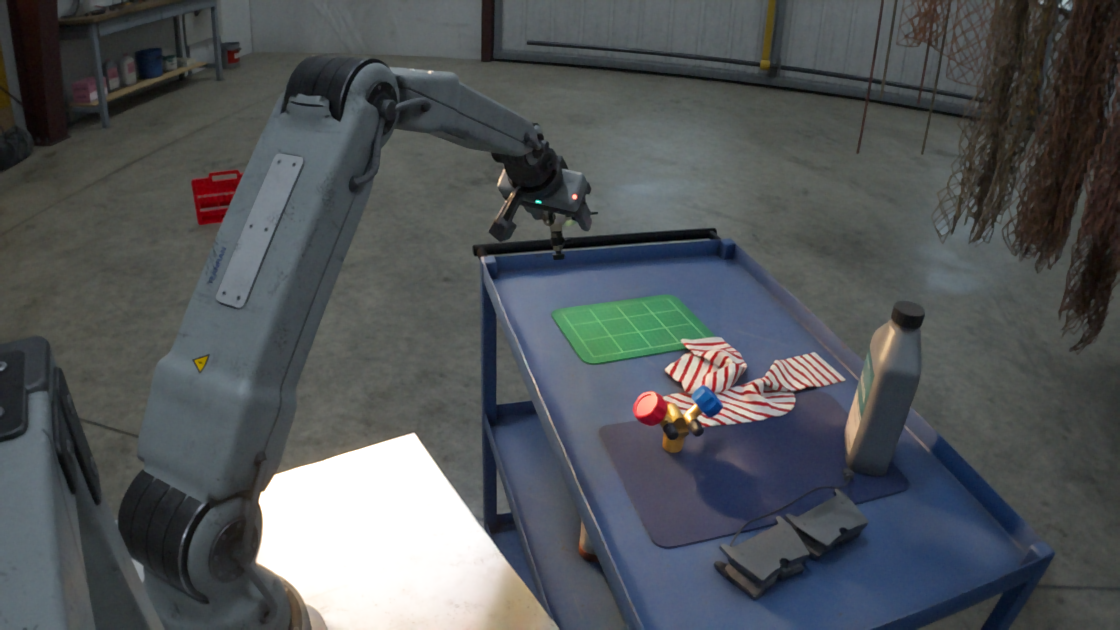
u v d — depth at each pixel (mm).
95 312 2859
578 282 1383
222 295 499
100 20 5004
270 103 5991
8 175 4418
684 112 6089
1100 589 1700
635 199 4210
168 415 482
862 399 910
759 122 5957
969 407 2513
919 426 988
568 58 7559
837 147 5459
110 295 2994
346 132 517
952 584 751
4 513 133
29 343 189
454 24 7676
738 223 3967
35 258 3288
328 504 827
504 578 747
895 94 7057
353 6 7788
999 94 1922
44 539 129
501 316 1231
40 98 4955
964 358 2817
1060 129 1719
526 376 1081
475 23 7628
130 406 2325
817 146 5438
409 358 2690
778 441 984
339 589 718
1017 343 2935
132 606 215
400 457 909
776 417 1032
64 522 146
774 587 761
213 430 468
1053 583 1743
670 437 914
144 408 2323
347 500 835
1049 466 2200
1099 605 1650
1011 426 2407
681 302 1325
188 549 451
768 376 1109
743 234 3836
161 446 479
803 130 5834
